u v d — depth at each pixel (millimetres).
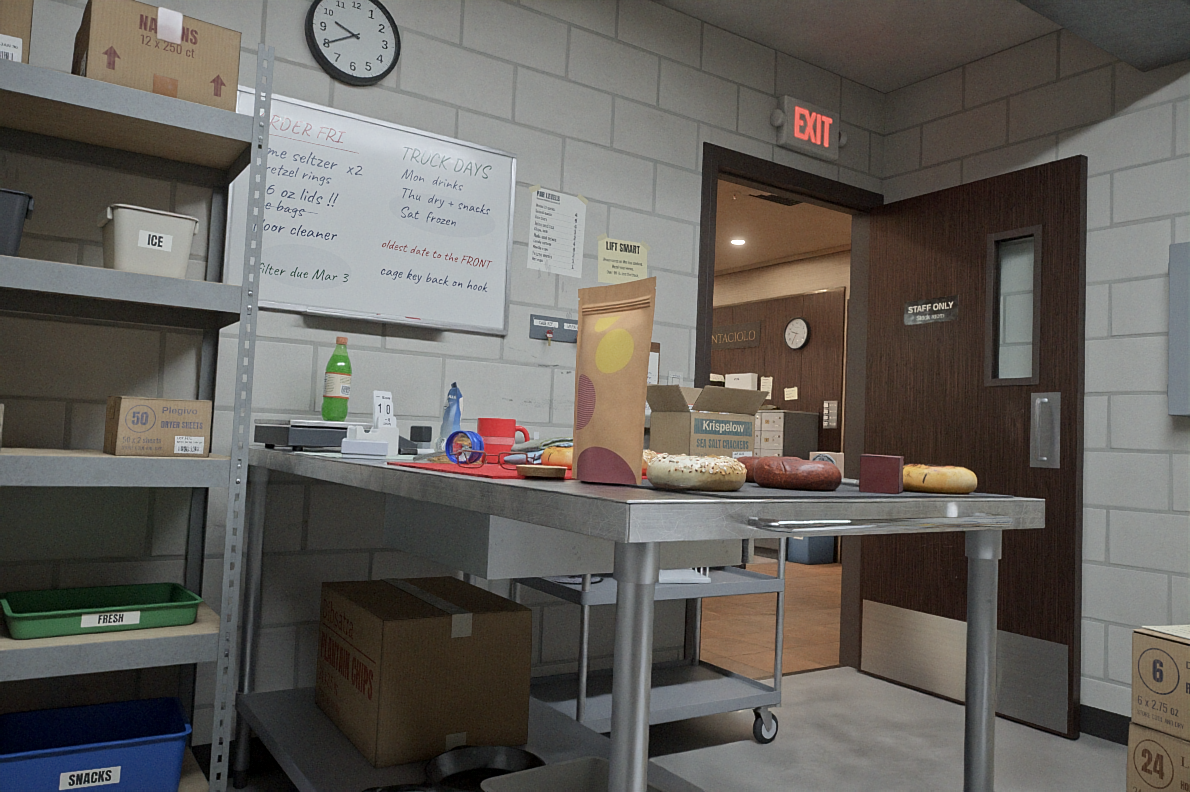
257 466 2332
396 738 1850
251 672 2314
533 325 2921
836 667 3860
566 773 1609
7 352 2107
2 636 1800
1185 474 2869
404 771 1821
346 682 2028
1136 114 3072
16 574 2108
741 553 1756
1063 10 2664
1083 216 3094
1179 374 2806
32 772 1792
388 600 2056
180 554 2311
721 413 2960
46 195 2159
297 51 2510
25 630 1777
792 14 3304
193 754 2315
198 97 1949
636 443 1120
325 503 2528
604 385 1136
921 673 3508
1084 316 3083
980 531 1275
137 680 2250
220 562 2366
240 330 1956
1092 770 2713
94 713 2093
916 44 3503
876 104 3951
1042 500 1277
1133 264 3048
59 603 2036
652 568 919
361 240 2588
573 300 3019
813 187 3695
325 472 1675
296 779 1815
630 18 3182
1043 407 3148
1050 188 3182
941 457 3497
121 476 1821
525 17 2935
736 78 3471
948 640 3414
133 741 1877
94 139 2160
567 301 3005
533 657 2902
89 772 1844
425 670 1888
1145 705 1854
